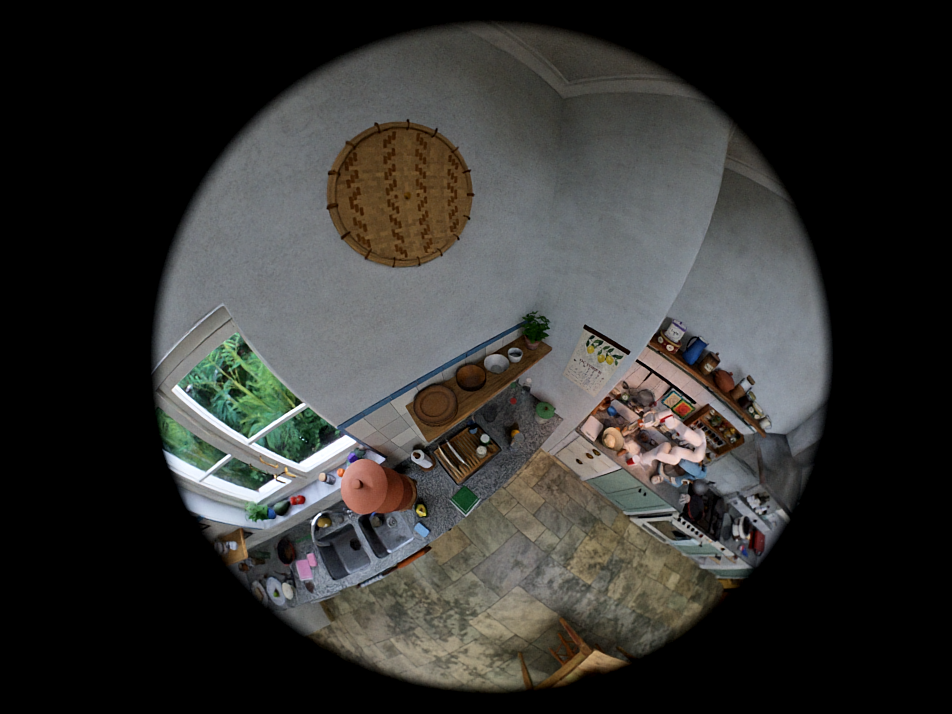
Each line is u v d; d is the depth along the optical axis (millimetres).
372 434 720
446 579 879
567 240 753
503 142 348
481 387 832
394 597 603
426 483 1022
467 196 419
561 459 1835
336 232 270
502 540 1248
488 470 1132
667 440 1084
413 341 647
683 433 740
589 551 1055
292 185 125
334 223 238
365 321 464
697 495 667
